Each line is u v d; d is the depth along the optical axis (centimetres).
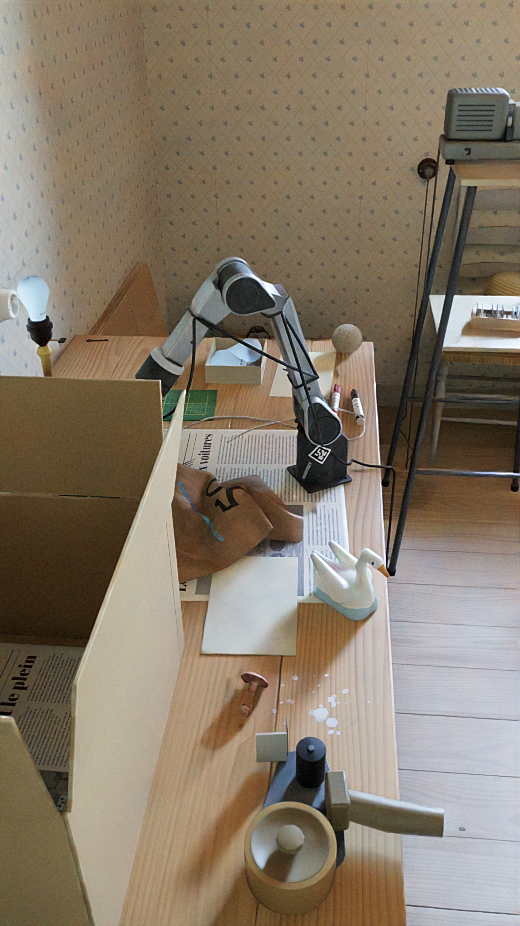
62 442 94.3
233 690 103.2
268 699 101.8
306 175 284.3
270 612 114.9
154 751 92.2
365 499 138.3
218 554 124.8
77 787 61.2
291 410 165.3
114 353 190.0
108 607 59.9
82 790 64.6
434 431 285.4
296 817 82.5
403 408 261.3
